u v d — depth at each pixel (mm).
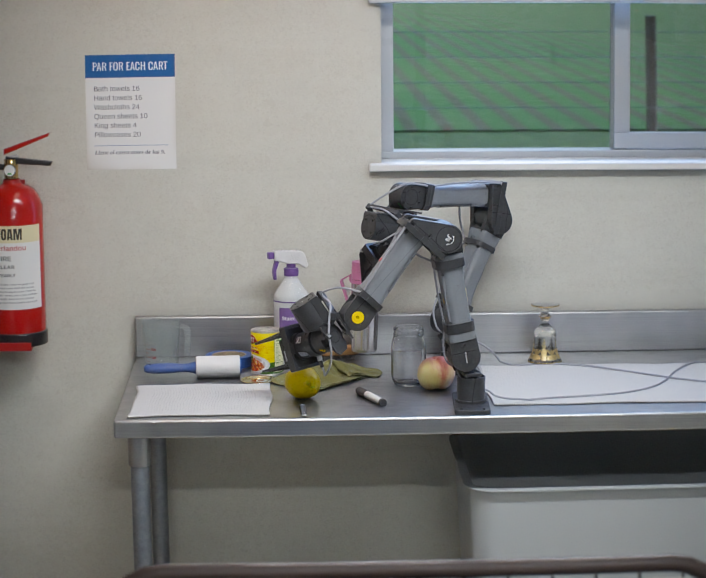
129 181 4905
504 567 2300
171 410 4370
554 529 4440
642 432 4947
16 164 4783
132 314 4961
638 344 4990
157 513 4974
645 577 4474
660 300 4999
